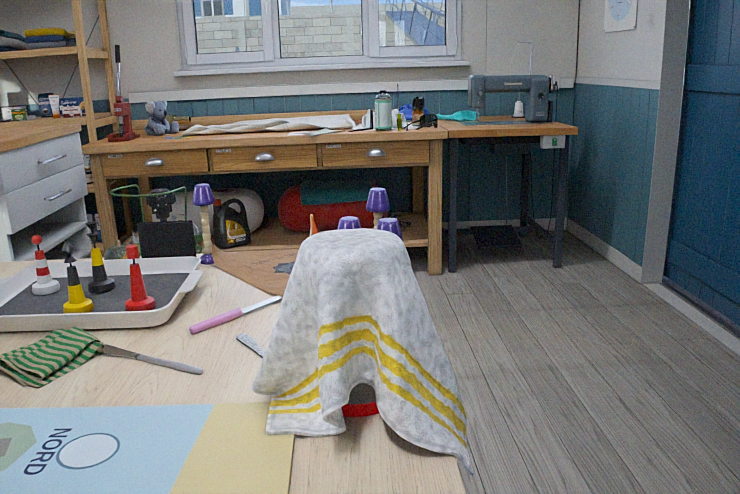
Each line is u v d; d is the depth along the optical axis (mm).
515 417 2004
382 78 3860
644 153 3047
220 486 579
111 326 954
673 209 3080
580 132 3877
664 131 2912
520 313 2838
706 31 2684
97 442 652
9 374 805
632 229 3220
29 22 3667
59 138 2671
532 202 3851
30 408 721
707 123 2733
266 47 3793
